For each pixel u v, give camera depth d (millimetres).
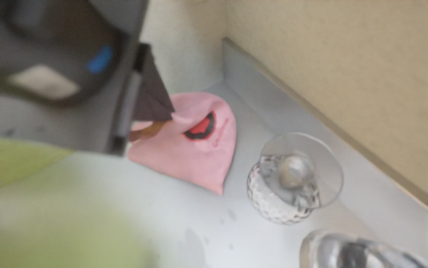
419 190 170
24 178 320
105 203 285
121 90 95
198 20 290
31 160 312
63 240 262
